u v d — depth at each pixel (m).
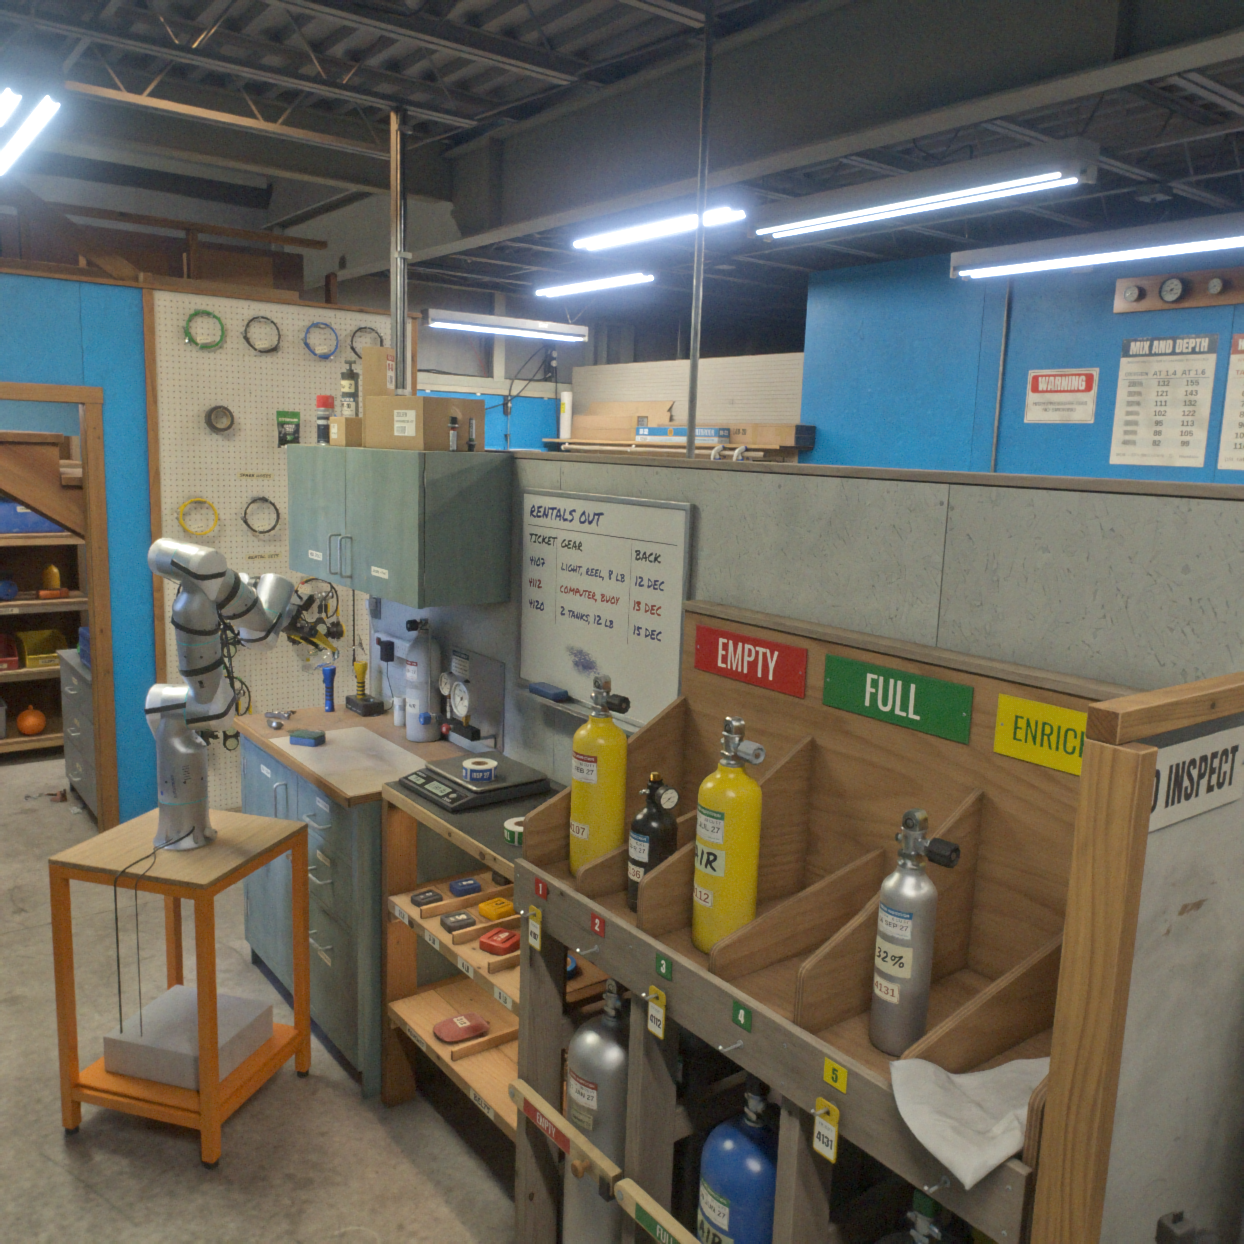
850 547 2.074
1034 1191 1.313
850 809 2.047
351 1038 3.050
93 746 4.881
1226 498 1.521
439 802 2.704
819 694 2.090
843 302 6.157
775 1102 2.024
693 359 2.572
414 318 5.297
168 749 2.783
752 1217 1.798
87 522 4.570
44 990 3.576
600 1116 2.133
